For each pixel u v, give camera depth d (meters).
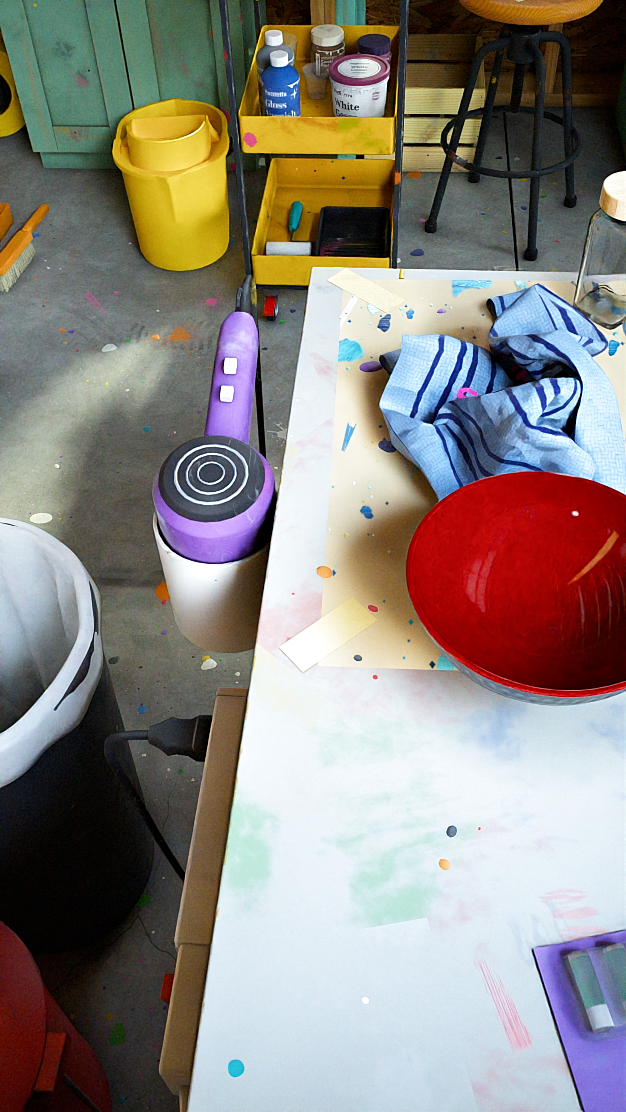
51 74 2.444
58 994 1.299
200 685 1.602
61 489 1.898
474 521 0.602
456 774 0.546
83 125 2.540
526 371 0.689
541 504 0.605
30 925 1.236
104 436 1.990
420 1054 0.455
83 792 1.077
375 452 0.711
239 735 0.627
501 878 0.507
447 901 0.500
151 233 2.284
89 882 1.213
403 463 0.703
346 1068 0.452
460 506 0.592
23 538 1.077
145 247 2.340
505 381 0.710
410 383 0.705
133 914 1.364
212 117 2.353
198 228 2.271
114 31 2.344
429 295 0.830
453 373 0.701
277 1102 0.444
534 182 2.224
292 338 2.176
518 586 0.609
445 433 0.679
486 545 0.607
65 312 2.262
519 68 2.171
